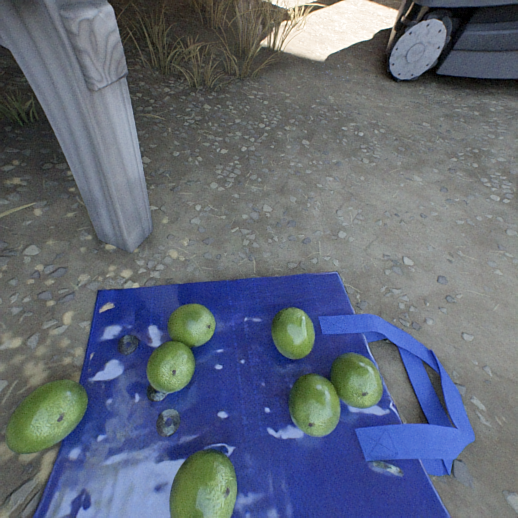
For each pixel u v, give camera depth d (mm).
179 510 268
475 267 568
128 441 333
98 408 351
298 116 835
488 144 844
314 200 629
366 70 1078
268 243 538
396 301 498
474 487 368
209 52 1000
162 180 603
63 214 516
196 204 575
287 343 355
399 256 561
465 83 1066
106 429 339
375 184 689
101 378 369
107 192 395
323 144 766
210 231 537
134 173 411
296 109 858
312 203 622
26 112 665
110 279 452
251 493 312
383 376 418
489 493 368
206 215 560
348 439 338
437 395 415
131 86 802
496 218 661
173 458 324
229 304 428
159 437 335
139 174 422
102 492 313
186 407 352
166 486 314
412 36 963
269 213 587
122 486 315
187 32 1061
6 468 325
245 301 435
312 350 395
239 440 334
